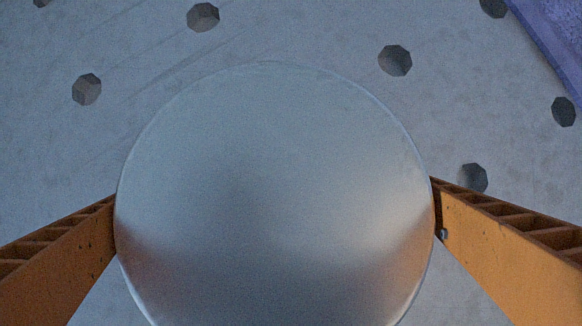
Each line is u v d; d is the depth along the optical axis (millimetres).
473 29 155
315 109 111
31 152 145
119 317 139
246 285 105
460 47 154
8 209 142
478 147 149
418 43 153
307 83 111
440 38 154
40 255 71
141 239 105
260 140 109
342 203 108
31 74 149
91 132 147
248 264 105
